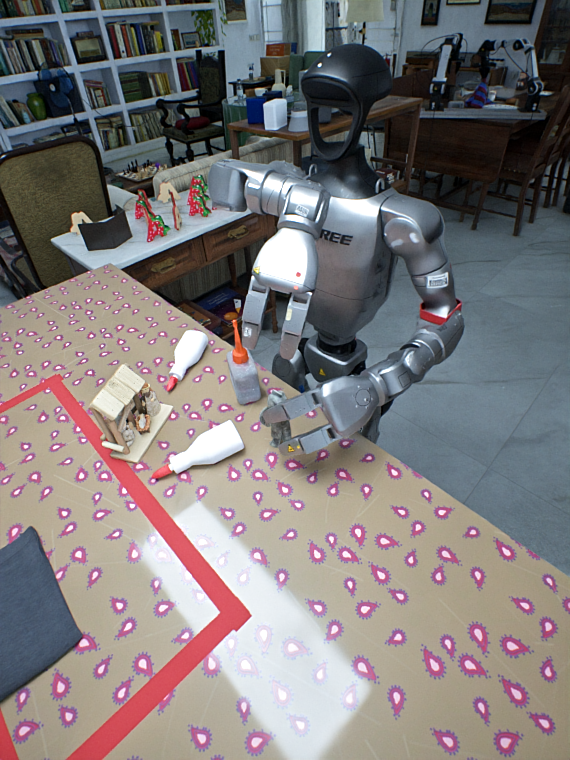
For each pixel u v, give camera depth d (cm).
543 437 162.8
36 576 52.9
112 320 99.4
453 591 50.2
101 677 45.3
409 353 62.0
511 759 38.3
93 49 446.0
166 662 46.2
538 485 147.1
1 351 92.6
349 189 65.1
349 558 54.0
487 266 266.3
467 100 290.4
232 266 219.2
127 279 114.4
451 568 52.3
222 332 195.8
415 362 61.3
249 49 646.7
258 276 51.3
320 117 167.6
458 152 280.3
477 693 42.4
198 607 50.5
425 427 170.1
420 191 330.7
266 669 45.3
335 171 66.3
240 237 165.5
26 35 398.5
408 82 318.8
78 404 78.4
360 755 39.3
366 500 60.2
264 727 41.4
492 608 48.5
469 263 270.4
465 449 160.8
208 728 41.5
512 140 324.1
